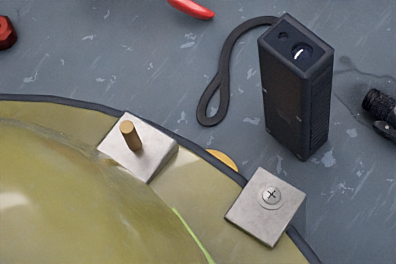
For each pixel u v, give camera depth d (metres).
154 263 0.315
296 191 0.422
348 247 0.519
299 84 0.445
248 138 0.559
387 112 0.537
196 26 0.602
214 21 0.602
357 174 0.539
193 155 0.445
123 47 0.602
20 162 0.316
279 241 0.418
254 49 0.588
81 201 0.311
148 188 0.374
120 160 0.436
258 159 0.552
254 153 0.554
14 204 0.300
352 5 0.593
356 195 0.533
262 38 0.449
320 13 0.594
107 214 0.314
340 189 0.536
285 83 0.461
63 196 0.309
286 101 0.482
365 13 0.589
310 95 0.459
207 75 0.583
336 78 0.570
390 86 0.563
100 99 0.586
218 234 0.418
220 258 0.411
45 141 0.339
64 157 0.331
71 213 0.304
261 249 0.415
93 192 0.320
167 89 0.583
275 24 0.452
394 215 0.525
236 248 0.414
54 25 0.617
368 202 0.530
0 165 0.312
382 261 0.513
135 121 0.445
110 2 0.620
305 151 0.529
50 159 0.325
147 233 0.325
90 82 0.593
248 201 0.423
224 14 0.603
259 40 0.449
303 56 0.445
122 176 0.359
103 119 0.460
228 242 0.416
